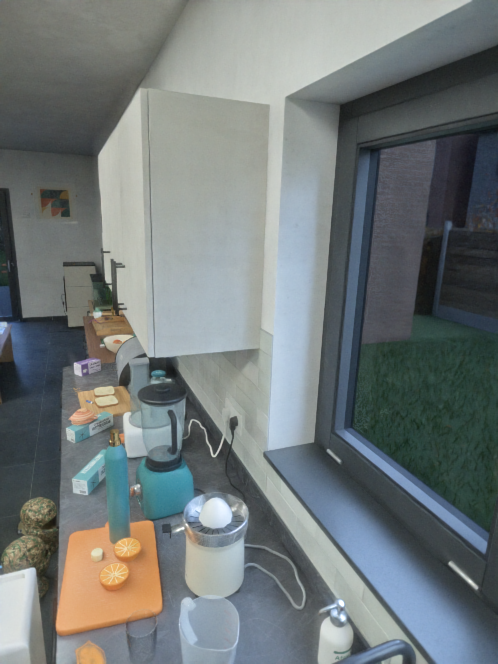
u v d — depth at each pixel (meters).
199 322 1.278
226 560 1.061
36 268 7.254
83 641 0.977
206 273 1.249
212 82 1.626
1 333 4.995
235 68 1.409
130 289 1.517
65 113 4.060
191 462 1.693
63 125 4.643
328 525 1.048
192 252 1.218
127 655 0.949
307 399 1.384
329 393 1.297
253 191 1.239
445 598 0.855
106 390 2.276
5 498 2.875
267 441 1.368
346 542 0.994
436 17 0.658
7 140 5.800
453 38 0.727
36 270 7.261
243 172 1.215
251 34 1.277
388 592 0.864
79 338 6.511
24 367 5.253
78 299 6.962
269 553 1.249
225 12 1.456
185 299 1.245
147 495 1.342
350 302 1.201
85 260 7.506
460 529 0.896
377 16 0.777
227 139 1.176
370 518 1.077
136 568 1.160
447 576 0.908
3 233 6.994
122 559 1.151
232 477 1.605
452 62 0.833
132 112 1.203
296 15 1.035
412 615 0.816
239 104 1.165
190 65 1.876
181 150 1.139
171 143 1.126
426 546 0.987
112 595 1.076
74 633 0.992
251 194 1.240
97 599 1.064
